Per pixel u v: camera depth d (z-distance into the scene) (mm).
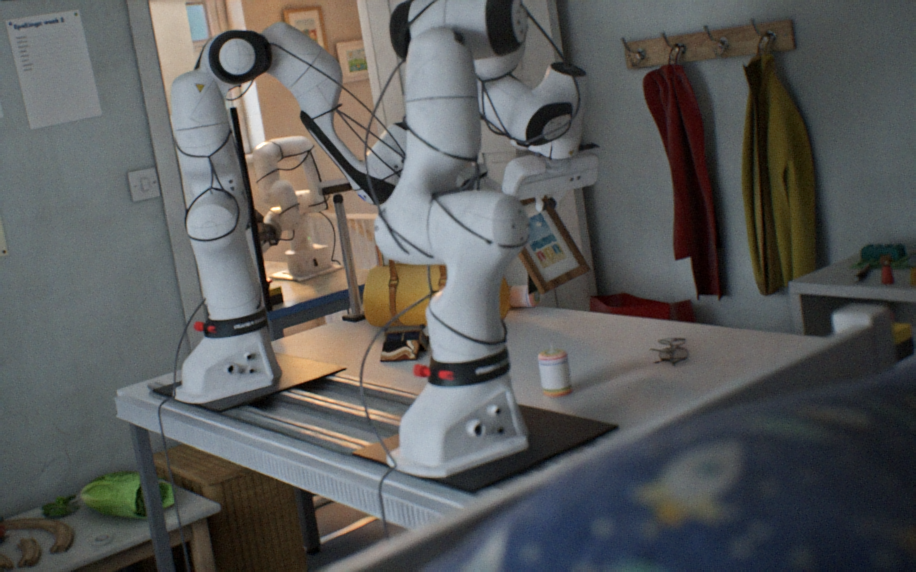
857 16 2577
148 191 3338
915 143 2530
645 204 3166
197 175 2324
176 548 3279
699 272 3035
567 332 2503
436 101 1715
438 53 1721
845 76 2628
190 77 2292
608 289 3338
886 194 2607
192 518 2889
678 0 2946
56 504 3069
